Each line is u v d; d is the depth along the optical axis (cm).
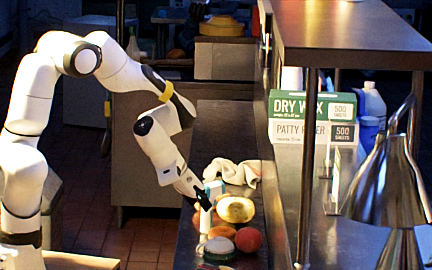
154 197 603.6
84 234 600.5
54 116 880.8
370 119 403.6
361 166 177.0
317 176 289.7
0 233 291.8
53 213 454.8
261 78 432.4
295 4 275.5
